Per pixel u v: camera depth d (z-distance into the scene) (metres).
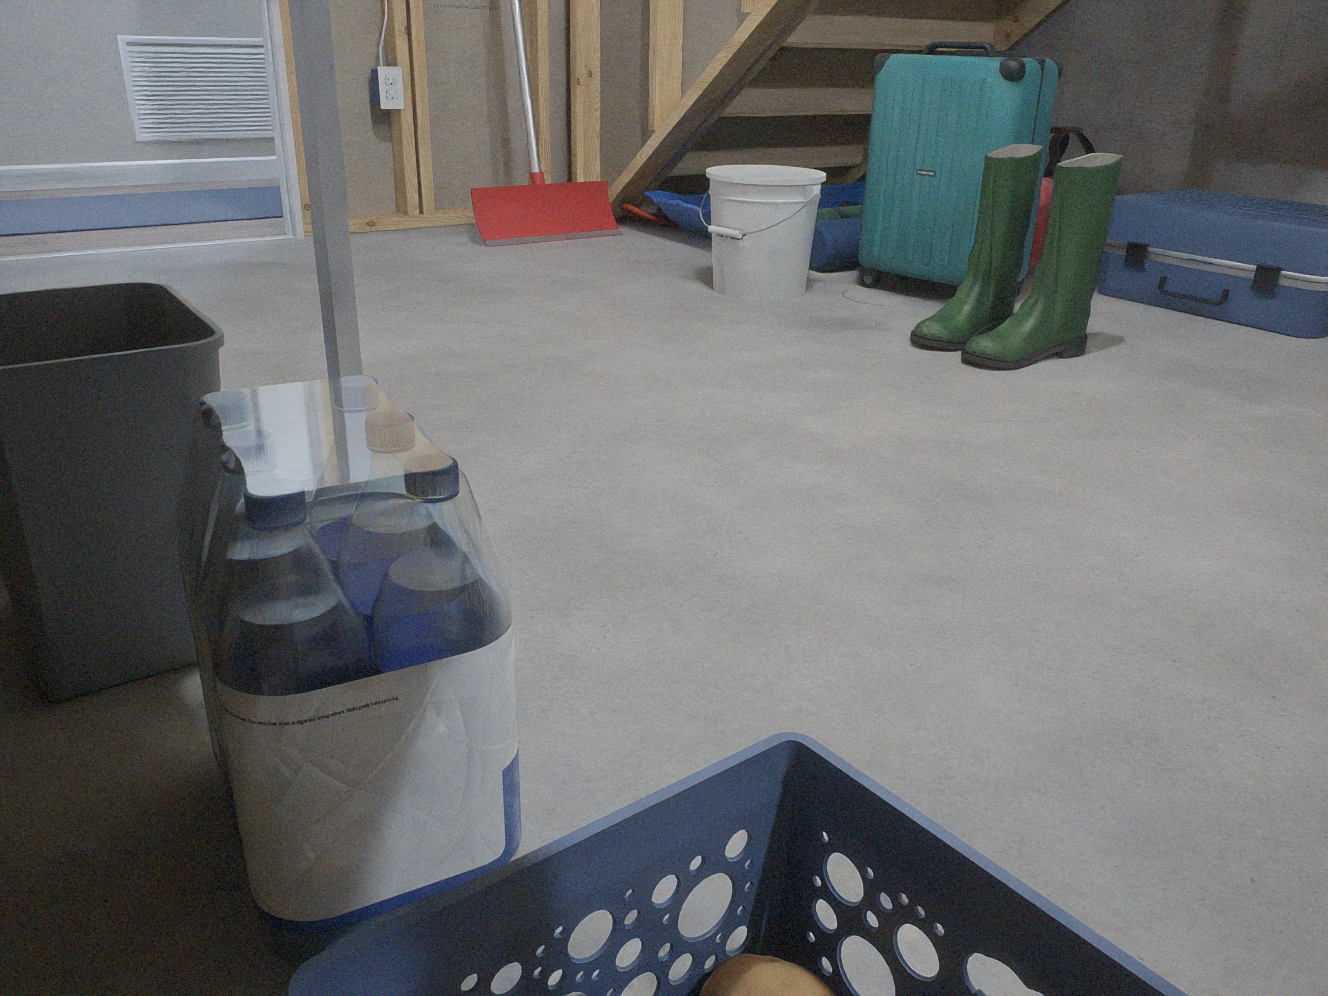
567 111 3.493
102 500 0.888
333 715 0.614
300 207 3.013
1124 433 1.671
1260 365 2.056
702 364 1.966
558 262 2.812
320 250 1.285
